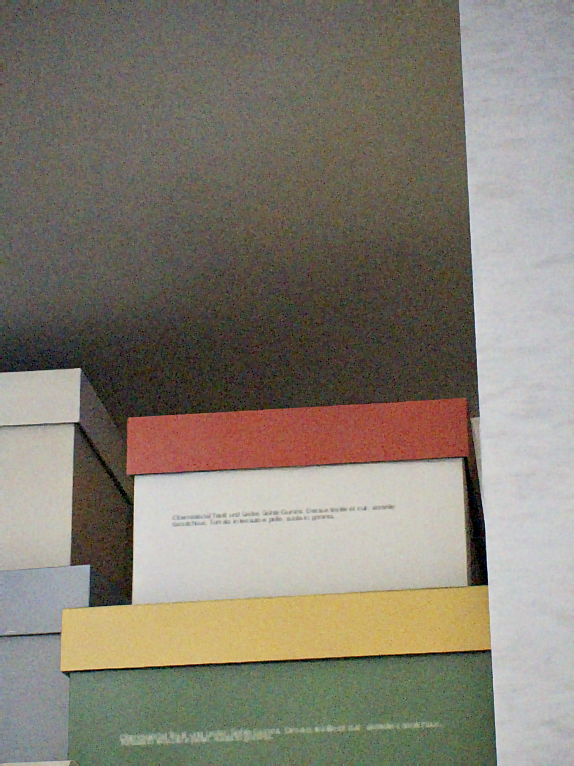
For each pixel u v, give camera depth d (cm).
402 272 118.4
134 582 106.6
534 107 80.7
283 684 101.7
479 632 100.4
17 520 121.5
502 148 80.3
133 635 103.7
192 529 107.3
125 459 137.3
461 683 100.1
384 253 115.8
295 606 102.7
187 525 107.4
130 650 103.4
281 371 133.9
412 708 100.1
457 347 130.0
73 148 102.8
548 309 77.4
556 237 78.4
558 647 72.5
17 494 122.1
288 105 98.7
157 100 98.1
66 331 126.7
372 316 124.8
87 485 126.1
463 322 125.9
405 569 104.7
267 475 107.8
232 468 107.8
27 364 132.1
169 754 101.4
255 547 106.4
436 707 99.9
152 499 108.2
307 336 127.9
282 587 105.3
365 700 100.6
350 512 106.3
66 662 103.8
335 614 102.1
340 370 133.8
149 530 107.6
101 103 98.3
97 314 124.1
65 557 120.2
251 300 122.2
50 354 130.4
